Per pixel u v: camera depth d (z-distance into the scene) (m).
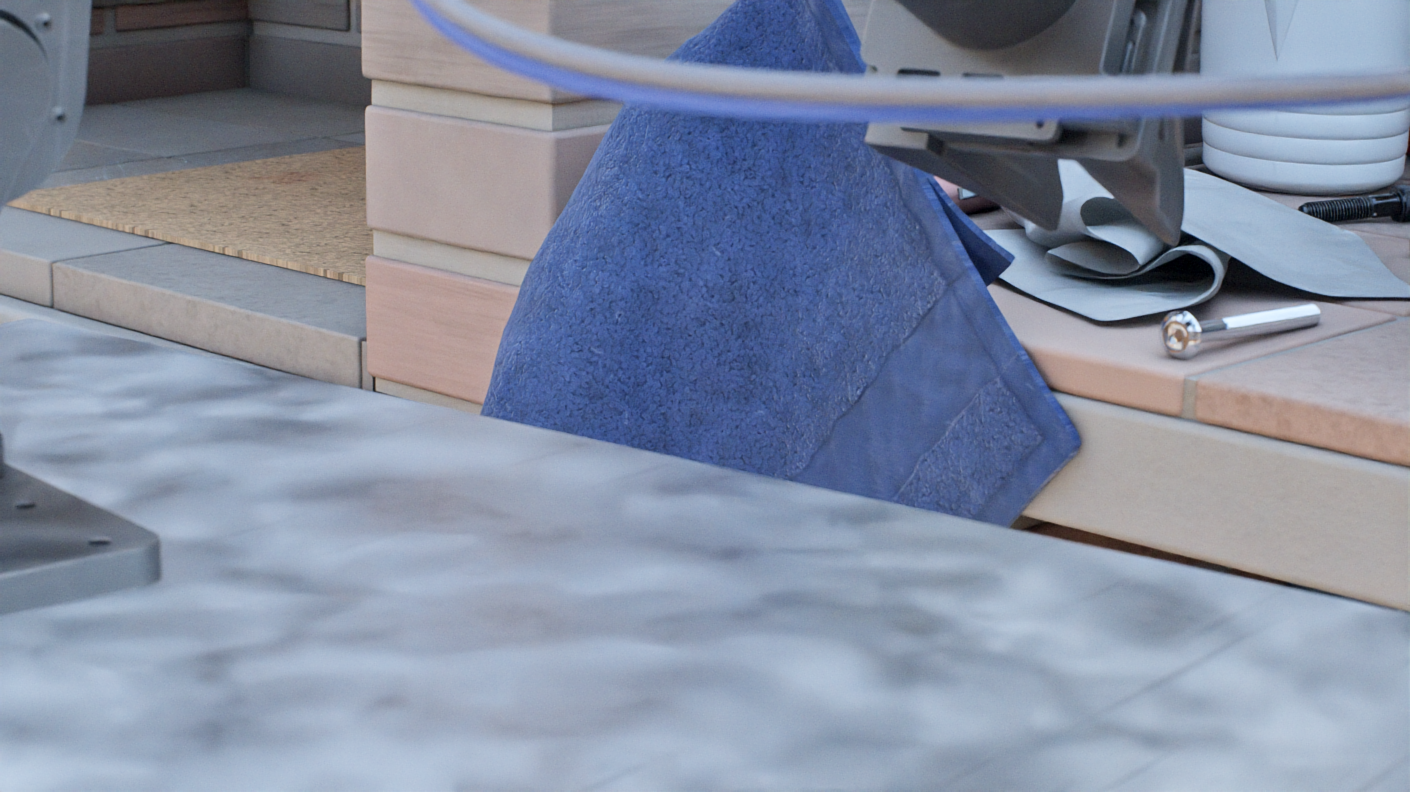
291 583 0.648
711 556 0.676
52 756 0.534
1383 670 0.595
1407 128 1.223
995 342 0.908
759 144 0.969
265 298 1.257
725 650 0.606
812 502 0.724
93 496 0.719
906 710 0.570
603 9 1.071
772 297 0.973
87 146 1.724
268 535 0.687
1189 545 0.870
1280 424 0.841
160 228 1.412
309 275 1.312
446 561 0.668
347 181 1.564
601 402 0.987
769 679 0.588
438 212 1.119
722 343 0.979
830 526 0.702
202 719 0.557
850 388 0.956
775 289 0.972
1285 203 1.193
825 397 0.965
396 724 0.557
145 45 1.954
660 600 0.641
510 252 1.092
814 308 0.964
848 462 0.962
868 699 0.576
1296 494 0.838
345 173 1.593
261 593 0.640
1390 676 0.591
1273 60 1.194
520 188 1.081
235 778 0.525
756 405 0.983
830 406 0.964
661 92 0.449
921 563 0.672
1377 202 1.145
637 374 0.985
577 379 0.986
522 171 1.079
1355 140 1.202
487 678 0.585
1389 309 0.971
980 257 0.942
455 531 0.693
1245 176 1.220
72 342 0.902
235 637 0.609
